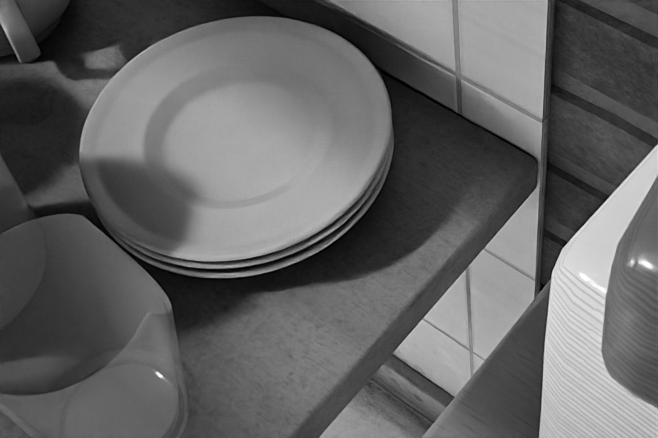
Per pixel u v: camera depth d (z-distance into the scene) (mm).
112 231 495
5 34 575
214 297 498
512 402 295
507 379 300
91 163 511
